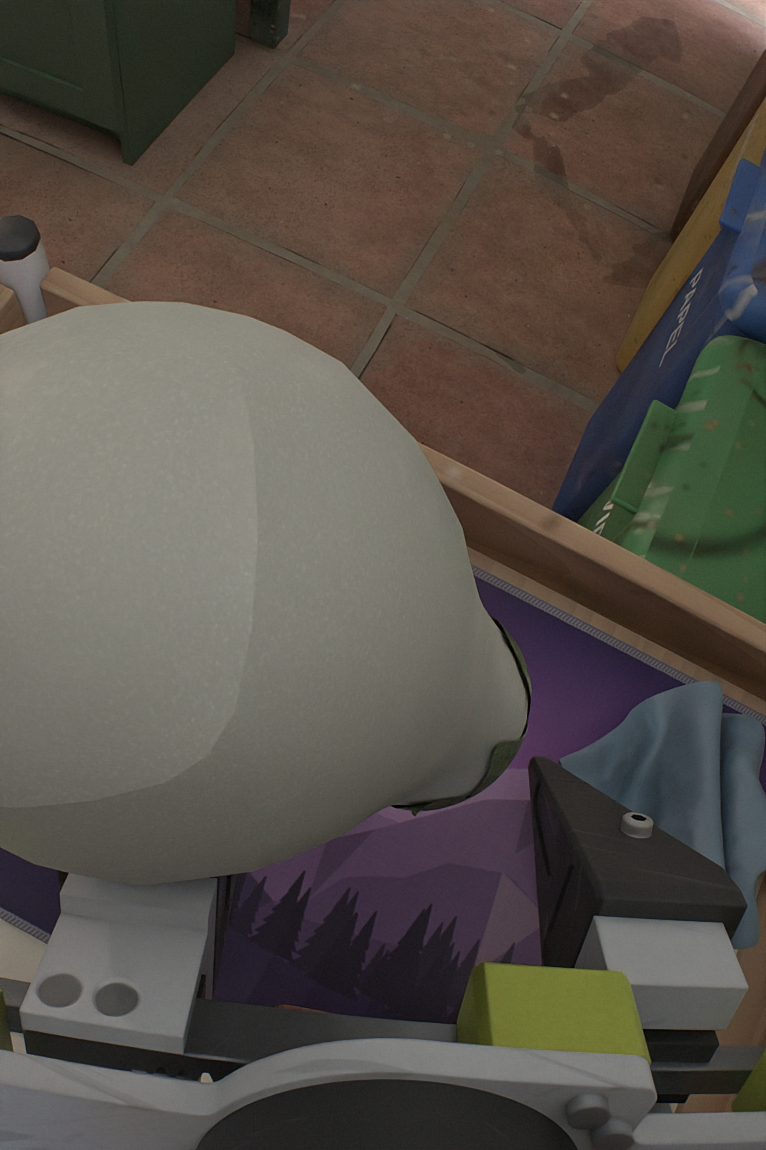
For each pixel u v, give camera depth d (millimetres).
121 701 75
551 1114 100
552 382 1342
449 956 309
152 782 78
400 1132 91
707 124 1596
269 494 80
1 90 1353
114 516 75
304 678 81
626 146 1534
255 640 77
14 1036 280
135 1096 103
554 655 350
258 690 78
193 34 1280
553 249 1424
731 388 635
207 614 75
